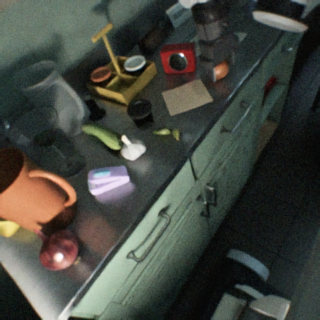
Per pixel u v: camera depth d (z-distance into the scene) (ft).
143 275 2.321
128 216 1.722
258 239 4.221
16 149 1.474
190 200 2.532
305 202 4.405
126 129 2.264
